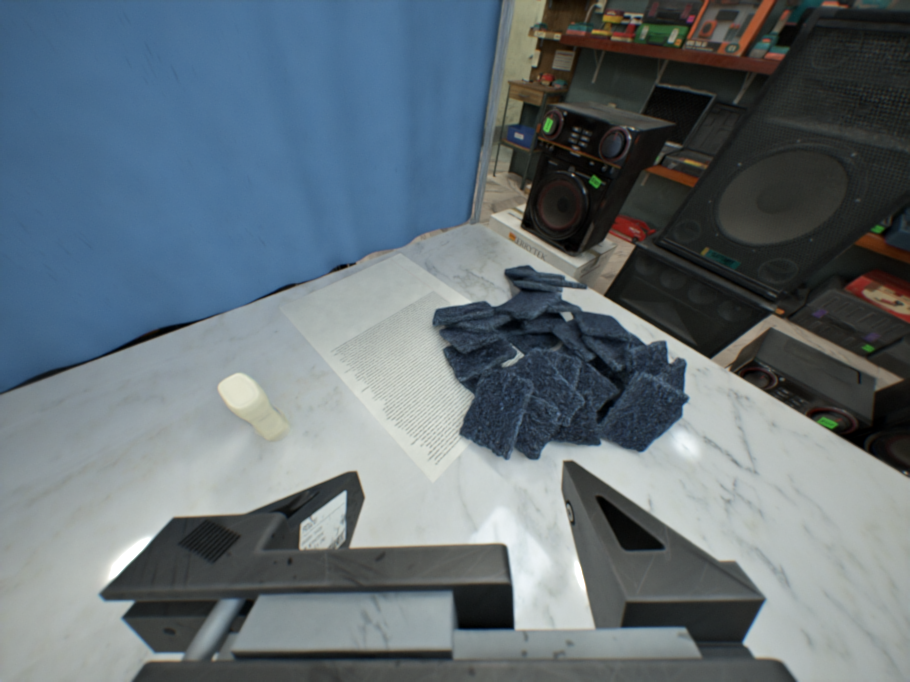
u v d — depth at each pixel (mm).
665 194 2500
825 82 687
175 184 492
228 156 526
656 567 73
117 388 528
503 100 4018
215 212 555
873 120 642
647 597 68
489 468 487
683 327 1155
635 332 744
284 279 744
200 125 477
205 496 427
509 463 495
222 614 57
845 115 667
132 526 396
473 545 59
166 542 67
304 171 618
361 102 619
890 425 896
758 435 571
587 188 1213
